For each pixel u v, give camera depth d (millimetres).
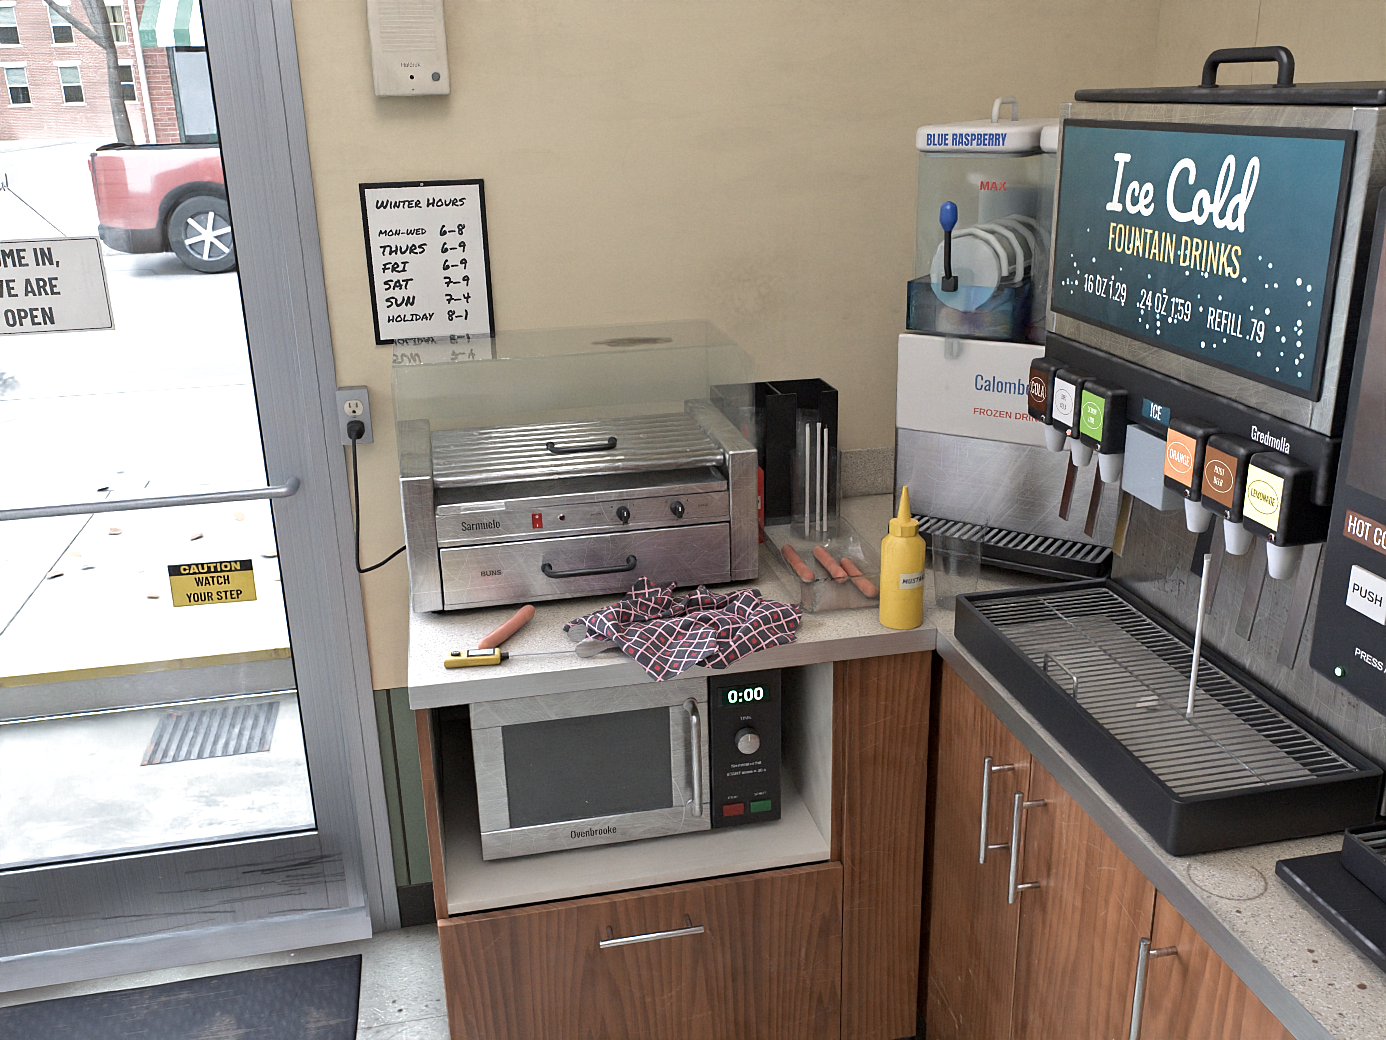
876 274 2459
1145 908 1417
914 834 2078
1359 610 1143
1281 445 1296
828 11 2283
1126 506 1668
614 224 2326
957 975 2014
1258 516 1299
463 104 2207
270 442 2395
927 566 2194
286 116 2144
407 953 2617
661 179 2317
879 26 2309
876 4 2296
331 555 2403
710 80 2279
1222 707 1546
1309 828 1382
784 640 1901
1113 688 1603
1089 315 1647
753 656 1898
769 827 2143
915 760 2032
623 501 2026
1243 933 1239
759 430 2465
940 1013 2108
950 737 1953
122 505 2312
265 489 2360
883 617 1955
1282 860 1302
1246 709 1604
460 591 2012
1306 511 1266
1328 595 1188
